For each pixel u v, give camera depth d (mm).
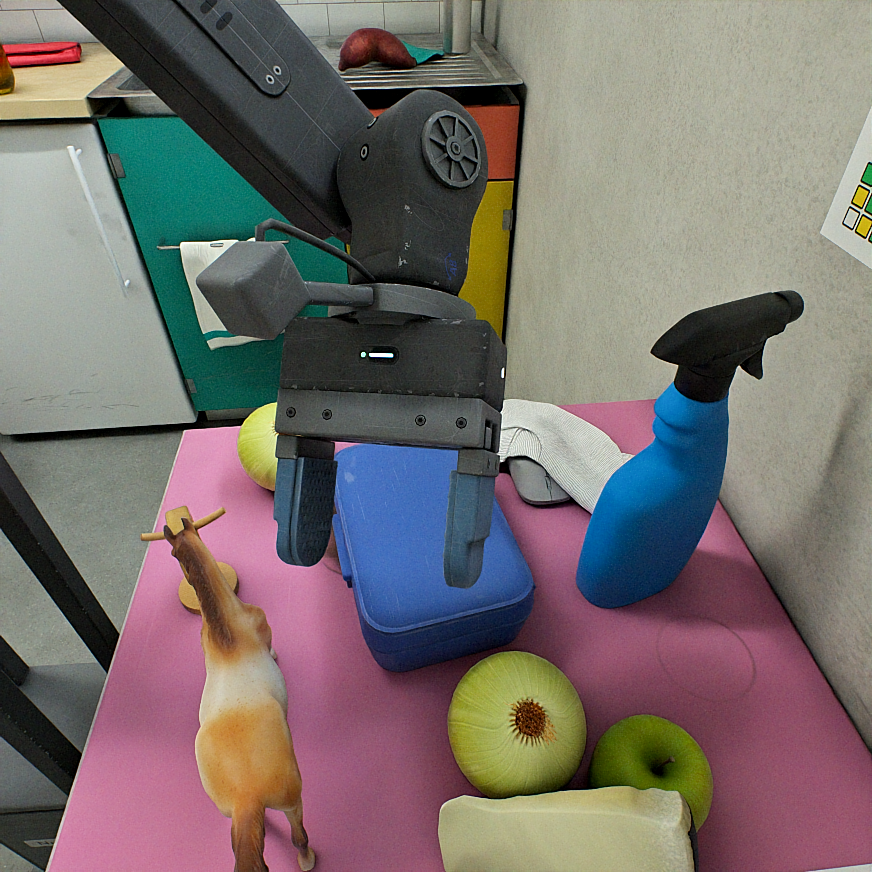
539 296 1307
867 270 421
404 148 265
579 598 540
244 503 626
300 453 284
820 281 467
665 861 334
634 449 682
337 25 1670
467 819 373
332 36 1672
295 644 509
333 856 398
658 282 740
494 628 471
